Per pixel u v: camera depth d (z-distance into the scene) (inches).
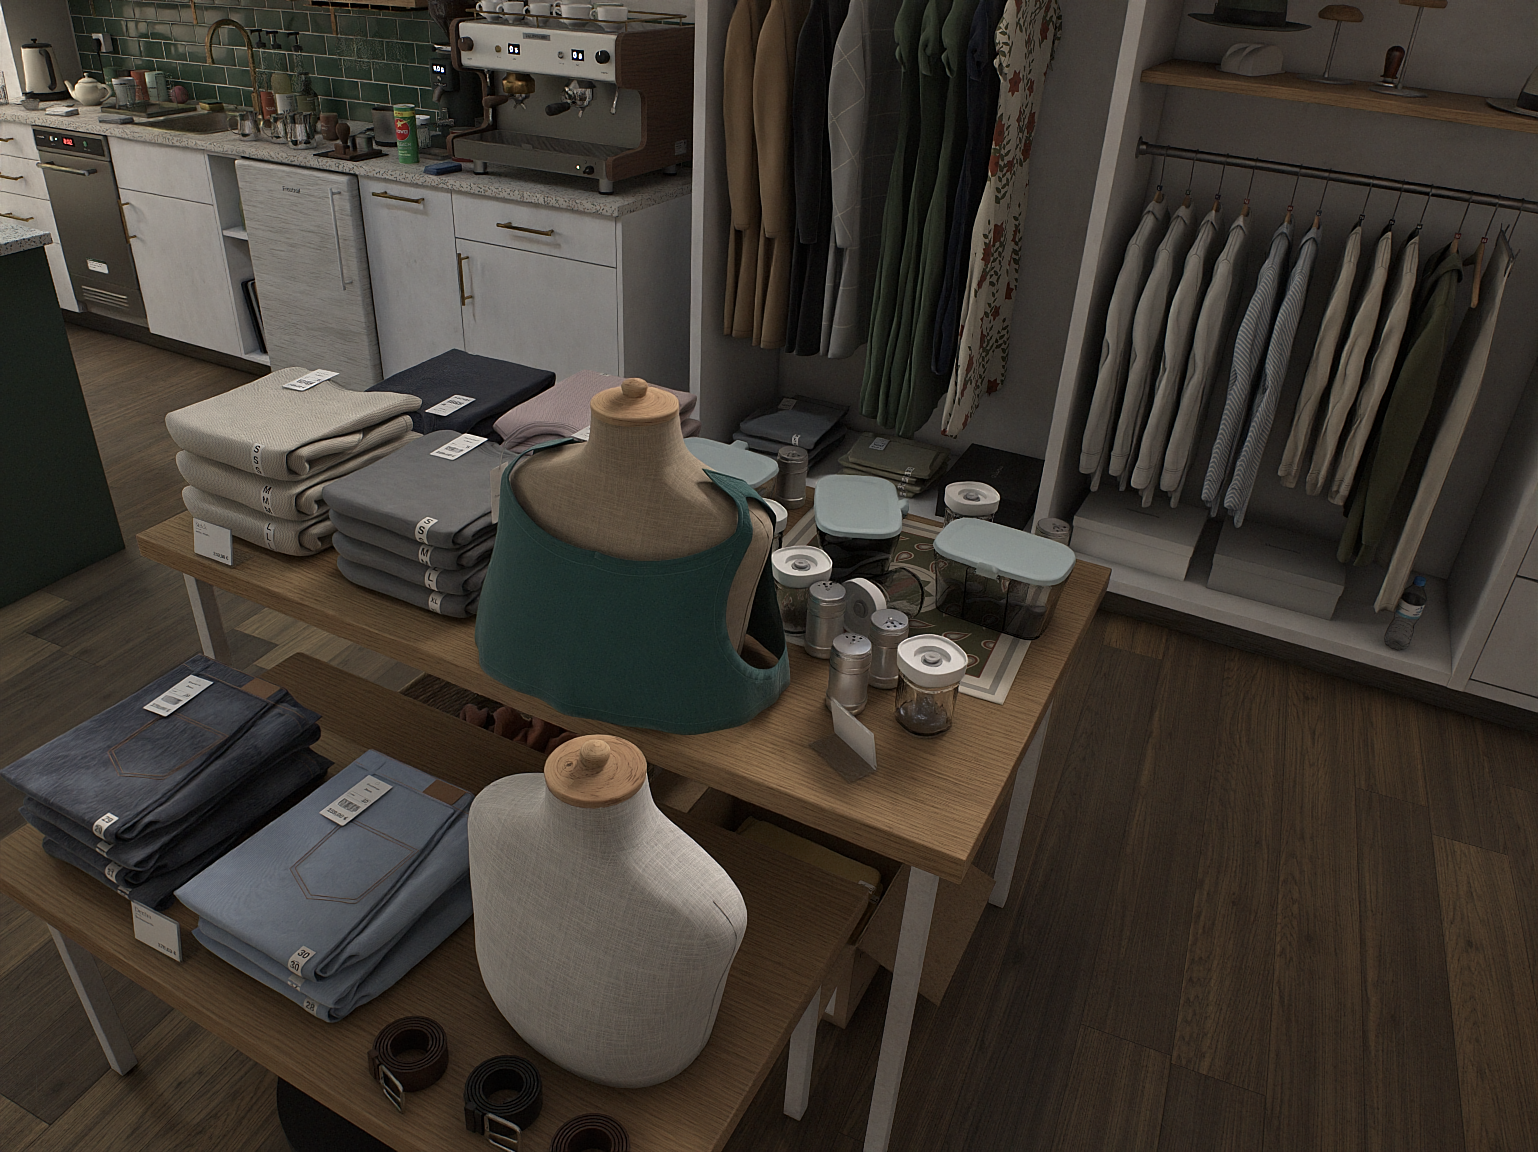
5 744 95.25
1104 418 112.46
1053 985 78.65
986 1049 73.87
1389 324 95.00
